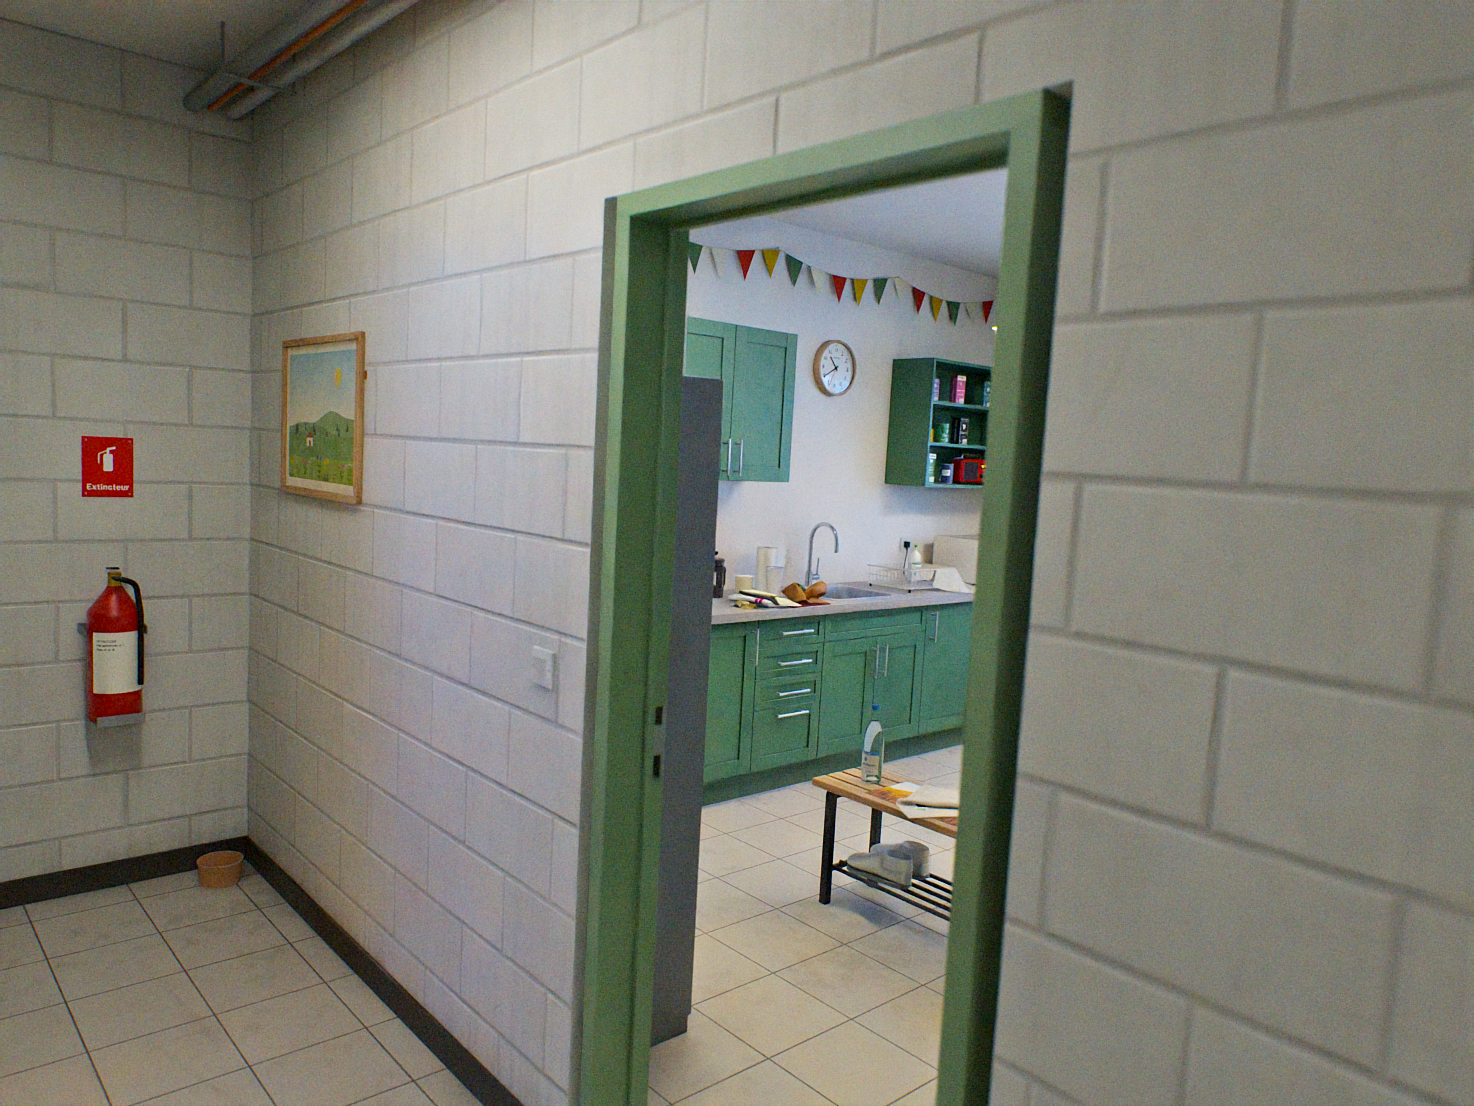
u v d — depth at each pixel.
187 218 3.550
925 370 5.857
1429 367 1.032
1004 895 1.495
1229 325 1.176
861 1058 2.825
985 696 1.433
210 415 3.665
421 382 2.714
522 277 2.322
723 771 4.698
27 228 3.258
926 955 3.437
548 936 2.310
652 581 2.148
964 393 6.189
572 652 2.208
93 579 3.482
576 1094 2.281
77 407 3.398
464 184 2.513
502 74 2.365
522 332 2.328
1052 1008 1.367
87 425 3.422
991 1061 1.522
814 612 4.922
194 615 3.701
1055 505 1.345
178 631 3.672
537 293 2.277
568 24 2.159
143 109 3.430
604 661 2.120
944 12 1.455
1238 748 1.180
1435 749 1.037
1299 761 1.132
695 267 4.970
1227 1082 1.199
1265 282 1.146
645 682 2.169
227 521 3.740
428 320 2.675
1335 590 1.101
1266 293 1.145
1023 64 1.364
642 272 2.051
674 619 2.712
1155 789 1.254
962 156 1.511
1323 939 1.118
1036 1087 1.388
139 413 3.518
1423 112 1.031
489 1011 2.523
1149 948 1.265
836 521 5.866
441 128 2.595
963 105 1.436
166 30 3.192
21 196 3.239
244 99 3.439
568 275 2.183
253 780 3.839
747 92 1.760
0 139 3.189
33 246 3.273
